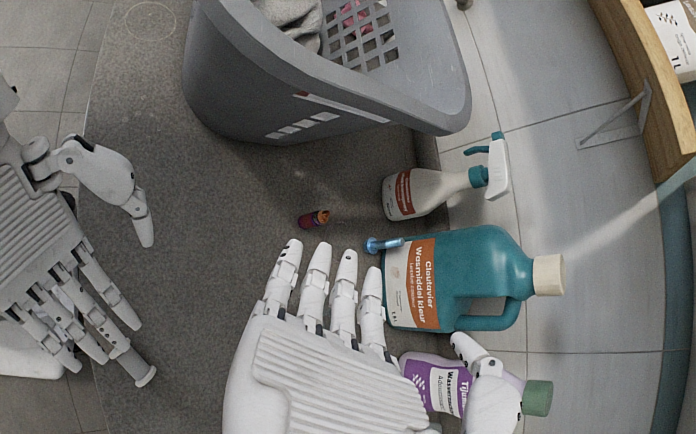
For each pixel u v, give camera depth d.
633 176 0.344
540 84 0.446
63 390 0.725
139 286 0.280
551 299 0.452
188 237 0.324
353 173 0.512
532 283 0.350
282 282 0.166
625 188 0.355
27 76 0.712
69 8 0.801
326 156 0.477
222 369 0.326
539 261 0.350
